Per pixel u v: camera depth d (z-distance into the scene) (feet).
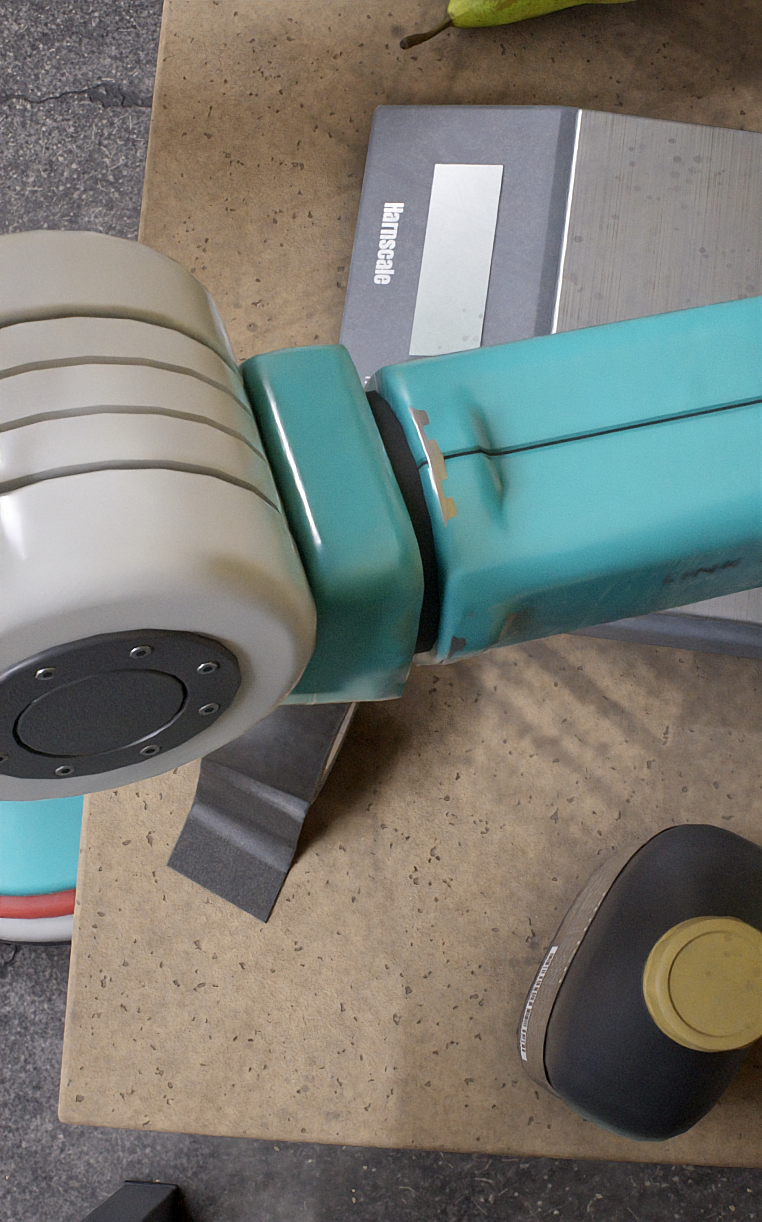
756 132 2.130
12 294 1.050
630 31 2.271
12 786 1.133
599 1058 1.571
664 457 1.200
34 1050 4.926
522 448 1.189
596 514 1.180
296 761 1.959
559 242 2.102
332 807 2.097
